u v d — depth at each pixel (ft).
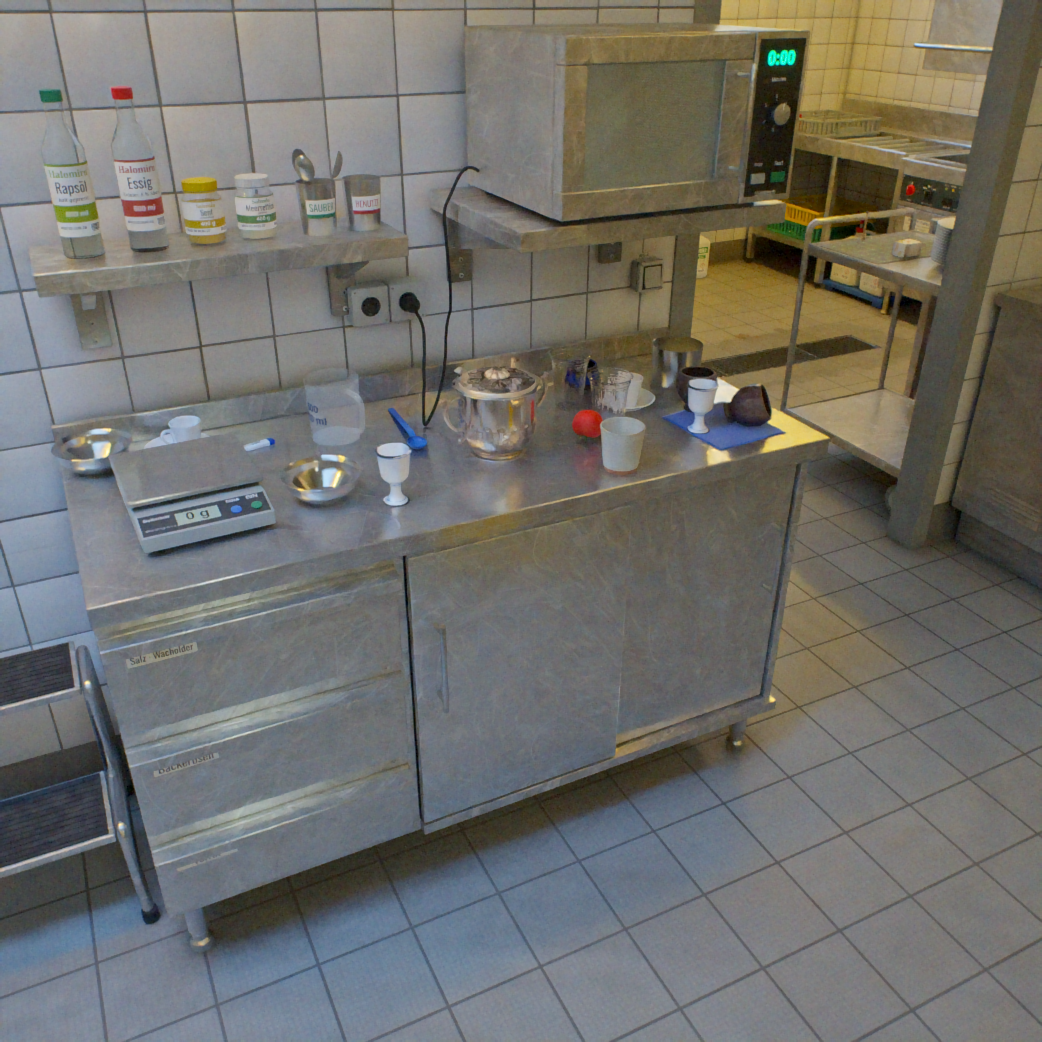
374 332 7.046
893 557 10.949
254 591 5.292
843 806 7.637
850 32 21.125
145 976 6.311
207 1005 6.134
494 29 5.832
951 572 10.675
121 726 5.252
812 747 8.224
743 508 6.825
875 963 6.416
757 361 16.602
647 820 7.501
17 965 6.377
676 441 6.552
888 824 7.476
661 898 6.864
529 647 6.365
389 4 6.114
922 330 13.366
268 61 5.951
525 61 5.572
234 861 6.037
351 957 6.440
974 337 10.002
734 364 16.463
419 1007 6.128
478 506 5.731
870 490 12.391
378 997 6.187
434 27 6.295
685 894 6.895
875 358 16.744
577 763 7.103
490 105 6.092
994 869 7.100
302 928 6.635
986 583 10.482
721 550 6.918
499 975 6.327
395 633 5.803
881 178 21.375
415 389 7.267
